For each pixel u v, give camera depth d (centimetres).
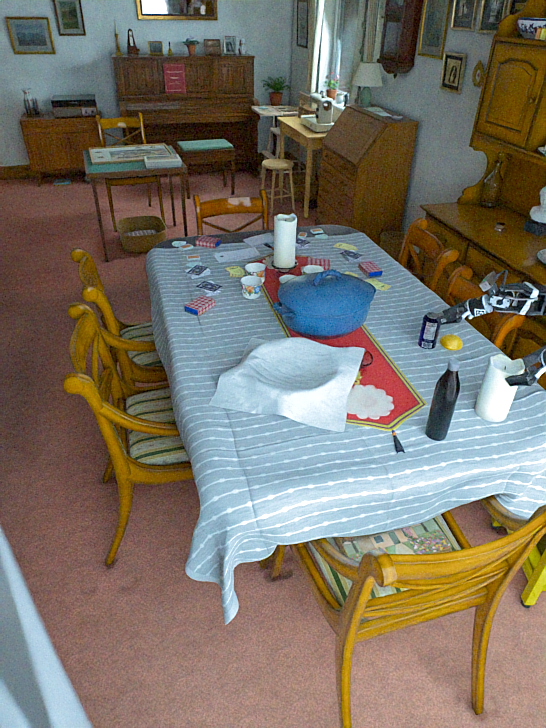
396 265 228.1
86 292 188.5
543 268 228.0
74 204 523.0
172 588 185.9
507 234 260.8
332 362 159.1
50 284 378.4
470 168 326.2
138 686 159.3
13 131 566.0
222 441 135.9
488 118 264.8
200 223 280.4
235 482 123.8
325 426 142.9
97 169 378.3
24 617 18.4
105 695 157.1
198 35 563.2
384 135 367.7
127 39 538.7
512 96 246.2
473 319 267.1
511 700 157.9
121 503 176.3
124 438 184.8
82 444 244.5
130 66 532.9
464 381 161.1
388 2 365.7
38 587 185.3
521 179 283.5
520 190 285.4
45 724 18.0
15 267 400.8
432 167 365.1
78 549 198.3
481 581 126.3
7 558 18.1
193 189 570.1
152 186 576.6
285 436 139.5
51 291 369.5
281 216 208.8
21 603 18.4
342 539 144.5
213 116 555.3
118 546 188.6
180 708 154.6
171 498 219.1
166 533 204.8
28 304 353.6
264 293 206.5
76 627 173.9
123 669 163.3
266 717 153.0
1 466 232.3
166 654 167.2
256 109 551.5
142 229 460.8
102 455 238.9
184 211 407.9
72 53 541.6
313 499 121.5
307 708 155.2
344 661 130.8
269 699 157.0
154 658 166.1
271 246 242.6
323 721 152.4
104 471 225.3
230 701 156.4
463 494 135.1
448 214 283.8
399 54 362.5
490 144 265.6
